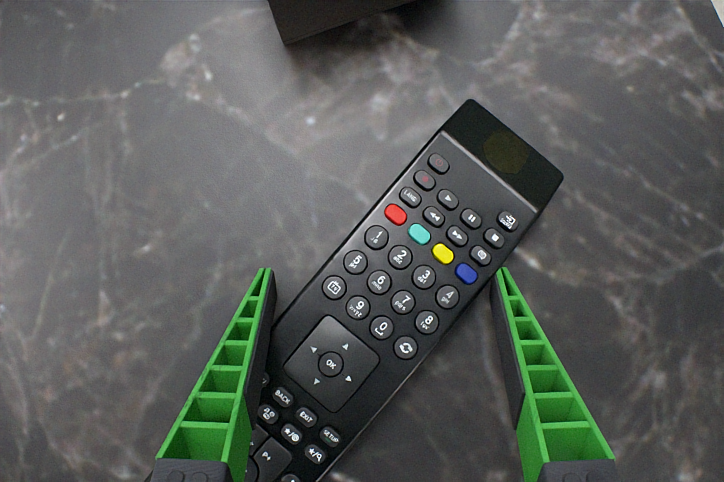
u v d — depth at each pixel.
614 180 0.231
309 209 0.233
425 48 0.238
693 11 0.237
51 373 0.231
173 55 0.241
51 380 0.230
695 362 0.223
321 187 0.234
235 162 0.236
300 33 0.234
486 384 0.225
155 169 0.237
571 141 0.233
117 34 0.243
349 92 0.237
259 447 0.211
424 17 0.239
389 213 0.211
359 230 0.212
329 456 0.204
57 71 0.243
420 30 0.239
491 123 0.226
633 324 0.225
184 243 0.234
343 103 0.237
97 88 0.241
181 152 0.237
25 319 0.233
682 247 0.228
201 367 0.229
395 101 0.236
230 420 0.159
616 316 0.226
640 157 0.231
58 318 0.233
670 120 0.232
